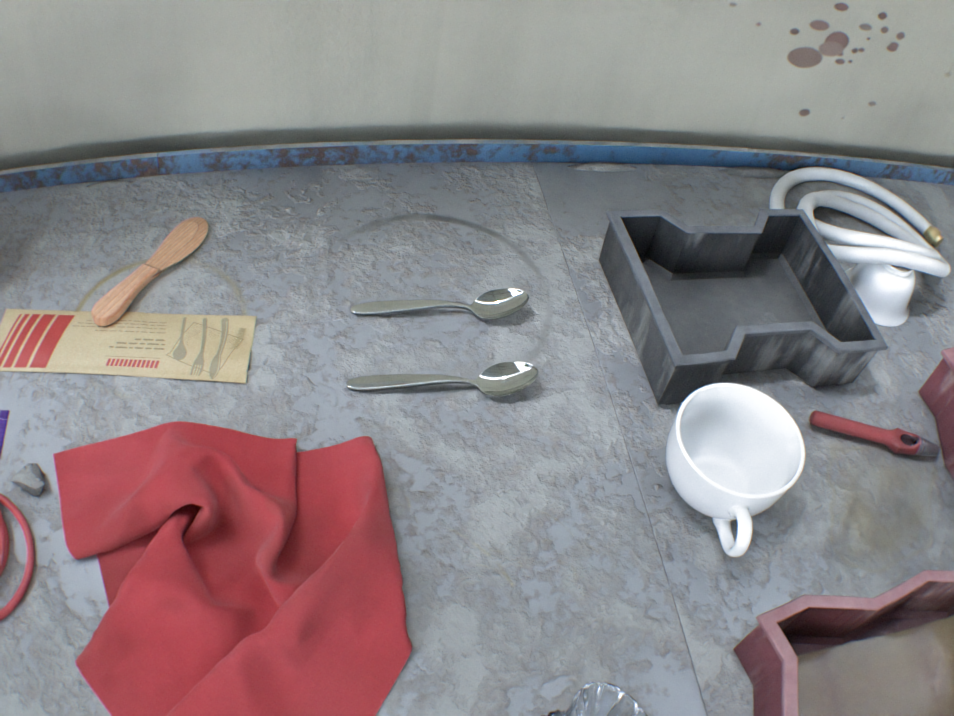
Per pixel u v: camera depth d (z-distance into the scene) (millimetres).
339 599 544
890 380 773
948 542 660
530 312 759
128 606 512
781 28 862
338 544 587
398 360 704
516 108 906
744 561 627
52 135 795
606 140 964
